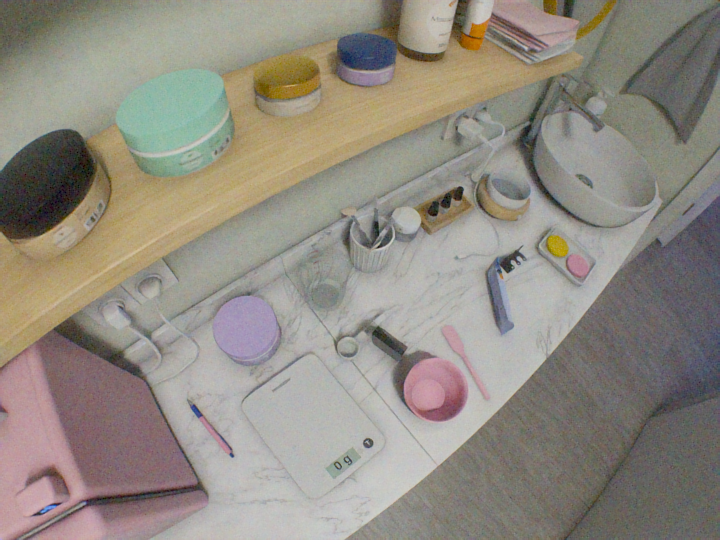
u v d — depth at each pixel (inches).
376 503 21.07
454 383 24.33
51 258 8.57
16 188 7.31
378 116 12.22
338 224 29.13
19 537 7.92
